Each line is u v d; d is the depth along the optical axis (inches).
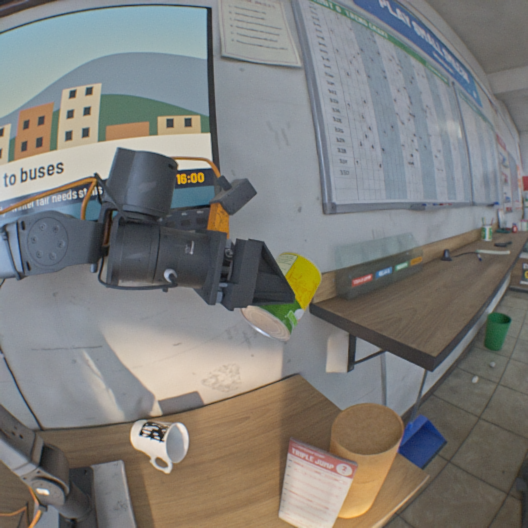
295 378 23.51
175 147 12.58
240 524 8.22
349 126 23.77
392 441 7.12
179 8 10.72
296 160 22.02
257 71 19.21
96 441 13.55
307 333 24.77
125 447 13.71
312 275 12.92
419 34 32.86
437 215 35.40
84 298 15.28
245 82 18.89
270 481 11.59
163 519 7.96
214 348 20.44
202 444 15.15
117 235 7.93
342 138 23.45
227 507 9.49
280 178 21.50
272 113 20.42
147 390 17.97
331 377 27.48
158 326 18.13
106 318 16.18
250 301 9.37
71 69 8.73
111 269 8.05
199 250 9.48
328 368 26.97
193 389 19.89
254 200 20.65
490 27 35.39
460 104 40.10
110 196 7.38
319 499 7.37
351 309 21.12
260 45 18.73
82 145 10.15
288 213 22.22
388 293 23.51
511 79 55.22
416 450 32.08
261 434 16.23
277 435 15.99
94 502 7.36
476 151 45.34
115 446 13.56
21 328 12.61
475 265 27.45
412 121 29.51
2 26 6.25
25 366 12.65
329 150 22.82
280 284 11.05
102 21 8.66
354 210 24.80
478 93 52.77
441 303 18.61
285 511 8.43
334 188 23.50
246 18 17.65
